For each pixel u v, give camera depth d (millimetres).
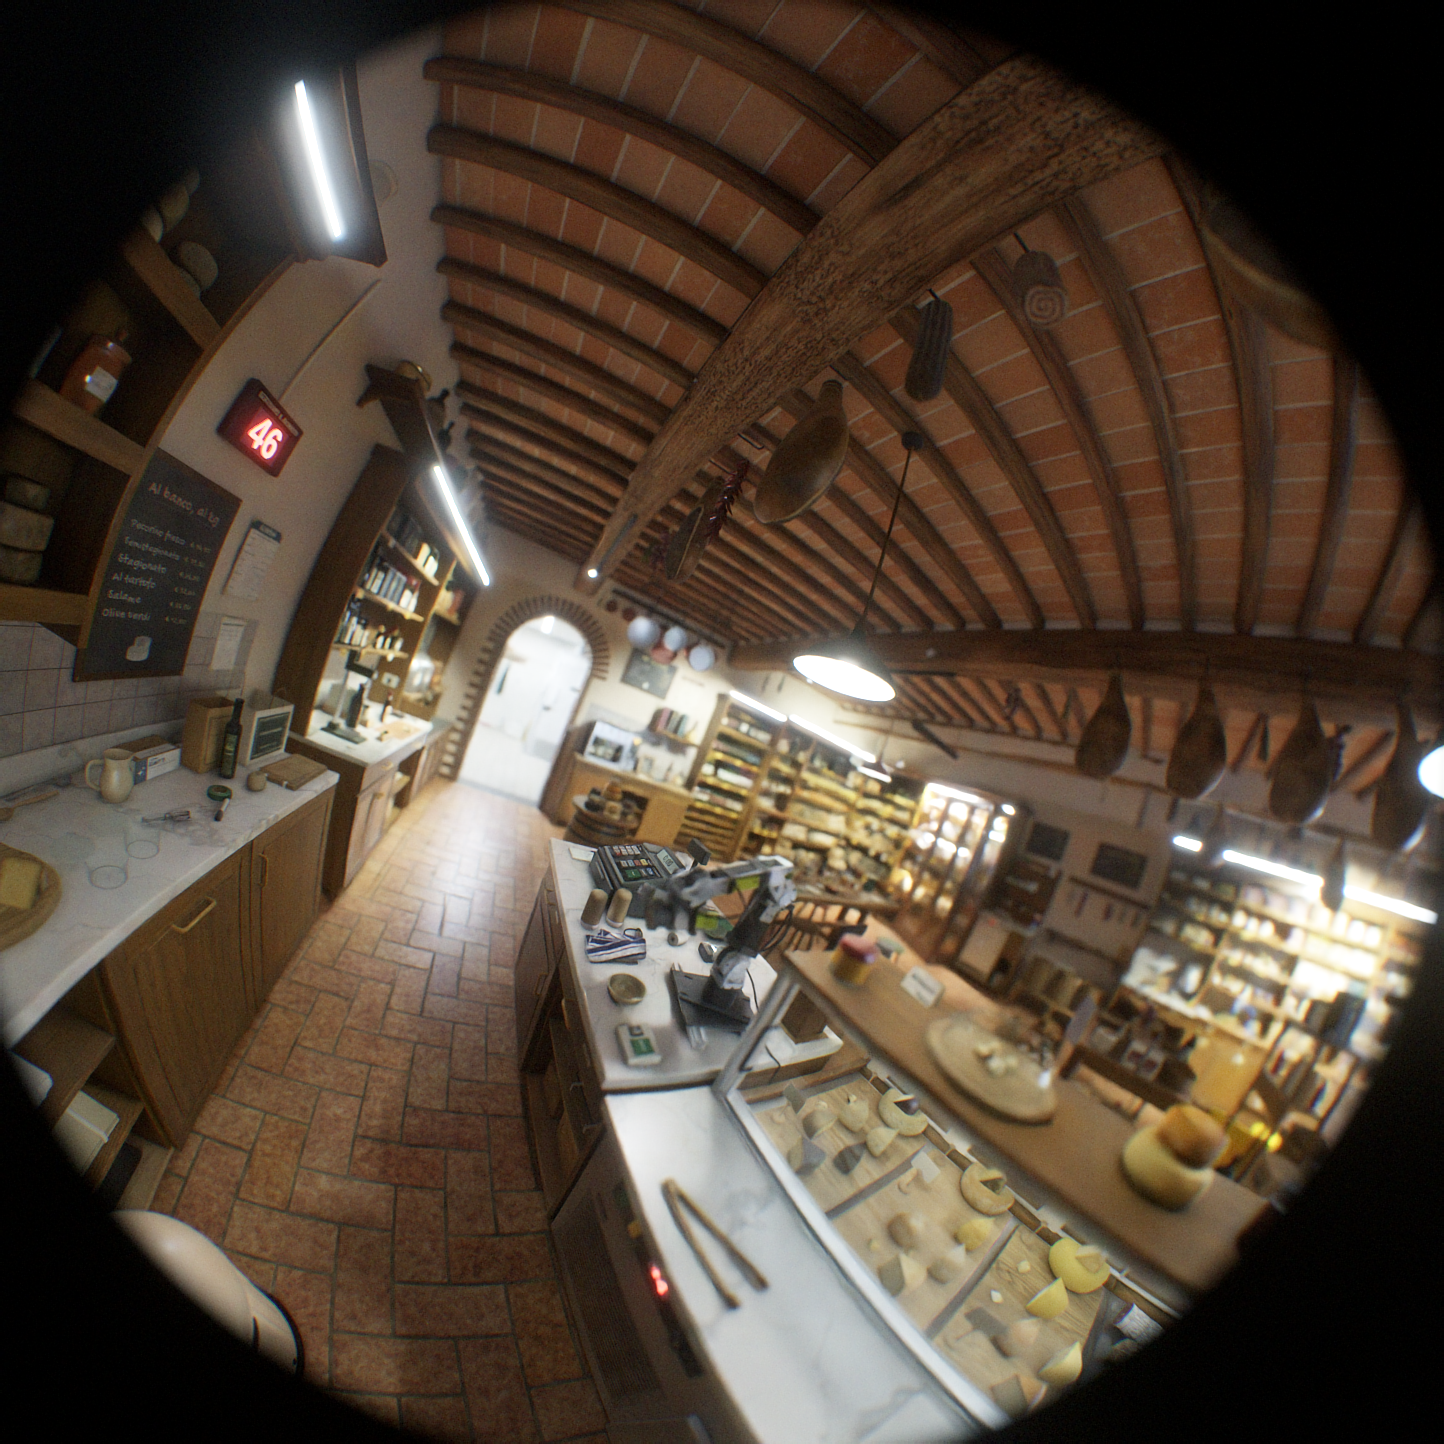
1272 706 693
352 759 1497
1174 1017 1633
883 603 2709
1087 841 3470
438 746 3488
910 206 306
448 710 4063
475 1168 717
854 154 301
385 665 2555
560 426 1917
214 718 716
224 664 882
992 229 274
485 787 4556
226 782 754
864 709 5963
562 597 4422
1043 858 3910
